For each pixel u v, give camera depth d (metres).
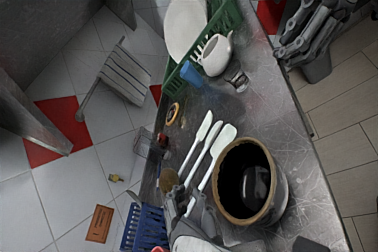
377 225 0.586
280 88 0.313
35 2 0.351
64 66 0.587
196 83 0.622
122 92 0.657
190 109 0.640
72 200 0.466
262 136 0.308
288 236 0.210
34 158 0.432
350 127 0.791
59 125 0.510
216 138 0.429
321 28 0.195
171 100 0.903
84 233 0.458
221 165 0.273
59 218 0.428
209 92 0.559
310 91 1.052
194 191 0.288
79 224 0.458
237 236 0.274
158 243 0.365
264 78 0.361
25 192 0.393
